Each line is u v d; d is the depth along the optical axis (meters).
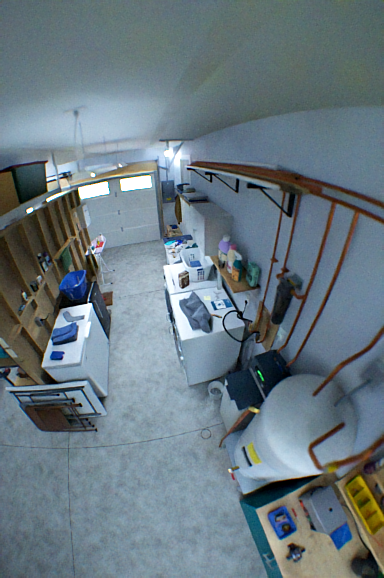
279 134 0.997
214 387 2.343
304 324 1.194
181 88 0.586
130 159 4.500
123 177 4.653
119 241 5.748
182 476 1.527
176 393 2.313
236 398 1.431
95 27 0.156
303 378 0.894
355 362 0.801
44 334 2.027
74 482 1.306
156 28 0.197
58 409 1.662
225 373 2.440
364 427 0.707
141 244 5.867
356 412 0.774
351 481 0.546
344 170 0.673
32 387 1.619
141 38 0.225
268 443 0.684
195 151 2.782
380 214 0.571
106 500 1.229
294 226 1.083
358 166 0.597
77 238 3.651
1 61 0.135
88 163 4.196
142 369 2.578
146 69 0.387
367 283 0.703
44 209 2.269
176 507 1.261
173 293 2.346
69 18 0.115
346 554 0.407
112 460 1.594
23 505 0.912
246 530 1.052
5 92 0.238
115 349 2.829
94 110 0.694
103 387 2.138
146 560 0.792
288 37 0.205
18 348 1.469
